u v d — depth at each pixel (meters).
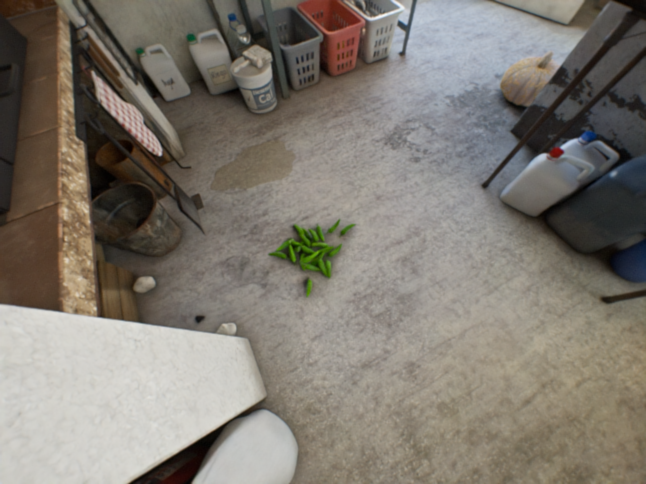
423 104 1.504
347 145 1.388
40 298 0.346
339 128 1.453
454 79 1.594
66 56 0.682
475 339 0.911
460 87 1.555
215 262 1.112
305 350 0.928
